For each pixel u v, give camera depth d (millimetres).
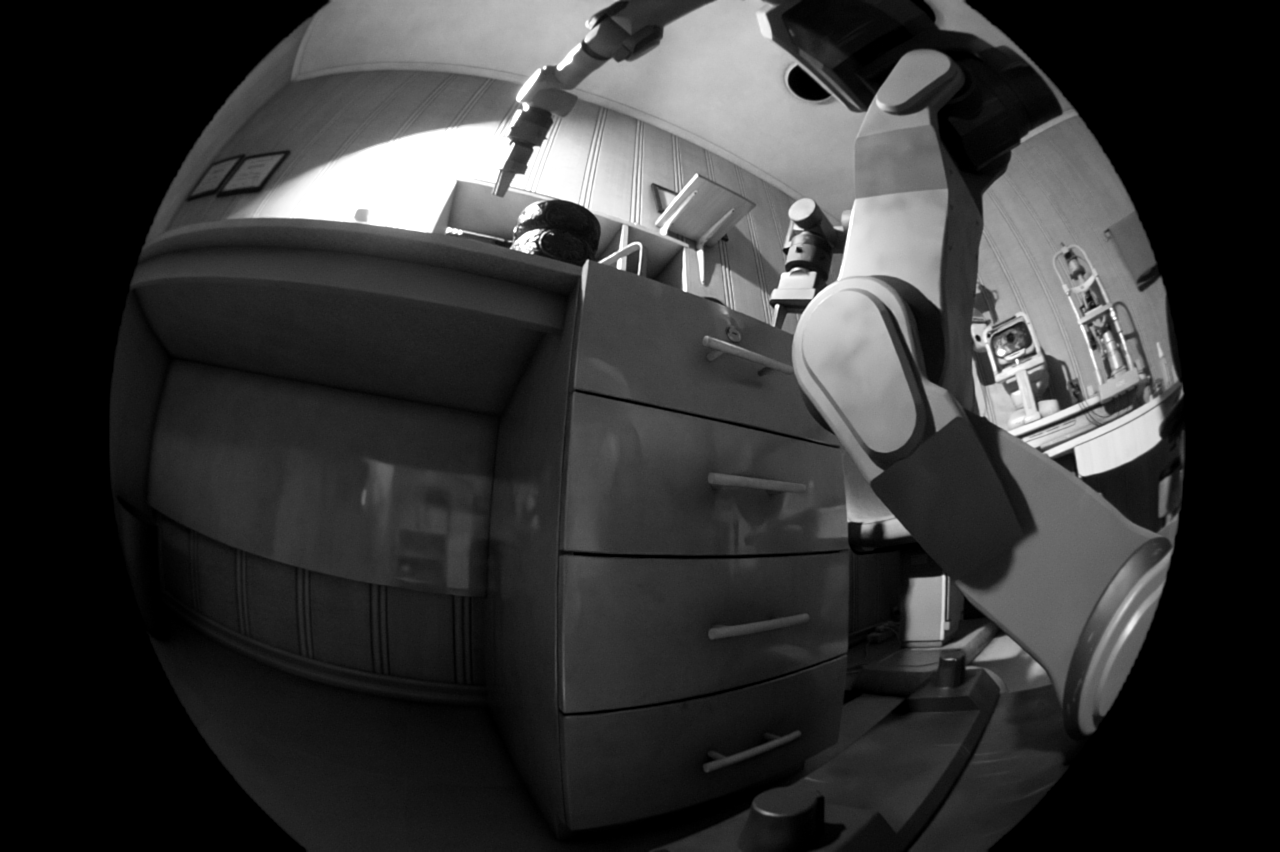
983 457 191
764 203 2060
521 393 726
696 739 374
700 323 539
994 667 665
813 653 485
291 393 711
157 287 215
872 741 273
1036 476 171
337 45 717
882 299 257
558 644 359
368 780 311
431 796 342
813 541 534
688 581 428
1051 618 133
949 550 212
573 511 391
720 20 1126
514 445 705
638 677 370
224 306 397
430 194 1109
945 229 243
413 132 1123
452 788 387
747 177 2083
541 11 1040
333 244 368
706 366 522
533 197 1028
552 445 462
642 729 353
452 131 1213
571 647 350
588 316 458
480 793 395
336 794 226
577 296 483
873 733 291
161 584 330
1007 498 180
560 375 482
